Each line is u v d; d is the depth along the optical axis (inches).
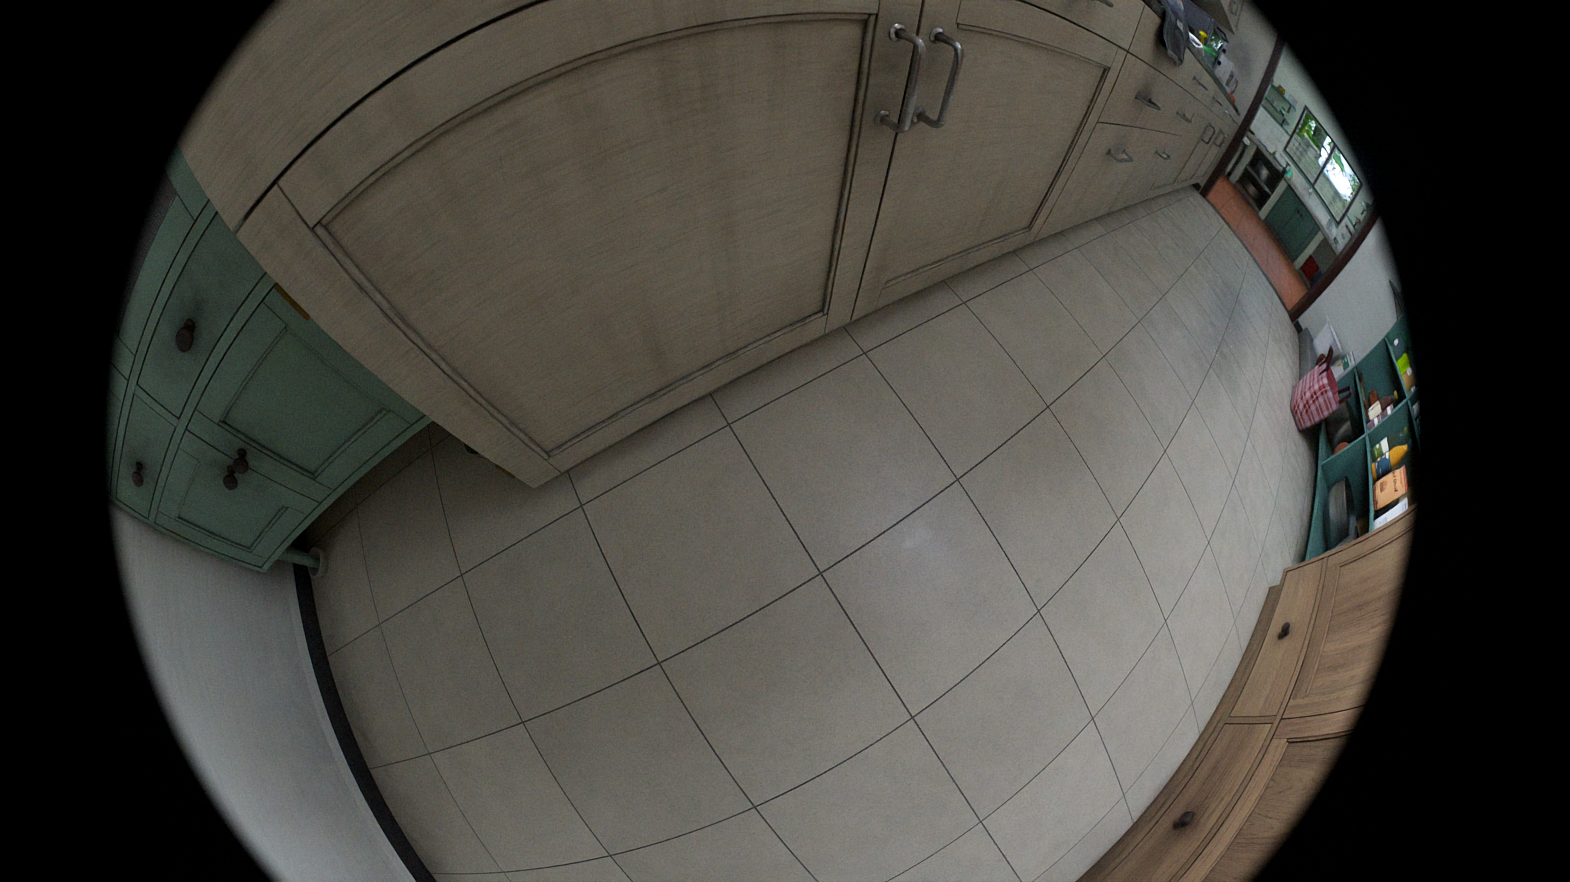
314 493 18.07
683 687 24.05
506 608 25.51
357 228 7.18
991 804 19.74
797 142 14.16
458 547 26.99
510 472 21.75
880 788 21.12
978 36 11.16
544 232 12.09
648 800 20.81
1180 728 19.02
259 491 13.53
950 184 20.85
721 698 23.81
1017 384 31.91
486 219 10.27
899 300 34.75
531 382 17.74
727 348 24.61
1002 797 19.87
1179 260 41.71
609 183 11.94
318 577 24.79
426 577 25.94
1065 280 36.94
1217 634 21.98
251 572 15.92
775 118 12.69
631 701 23.57
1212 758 13.03
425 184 7.88
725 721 23.23
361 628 23.61
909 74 12.39
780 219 17.71
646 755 22.15
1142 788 17.37
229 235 4.63
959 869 17.52
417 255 9.49
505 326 14.32
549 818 19.49
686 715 23.34
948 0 8.91
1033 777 20.19
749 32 9.01
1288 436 30.08
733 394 31.46
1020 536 27.31
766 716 23.36
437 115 6.28
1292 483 27.08
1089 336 34.18
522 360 16.33
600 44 7.27
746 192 15.40
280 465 14.29
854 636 25.24
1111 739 20.32
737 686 24.12
